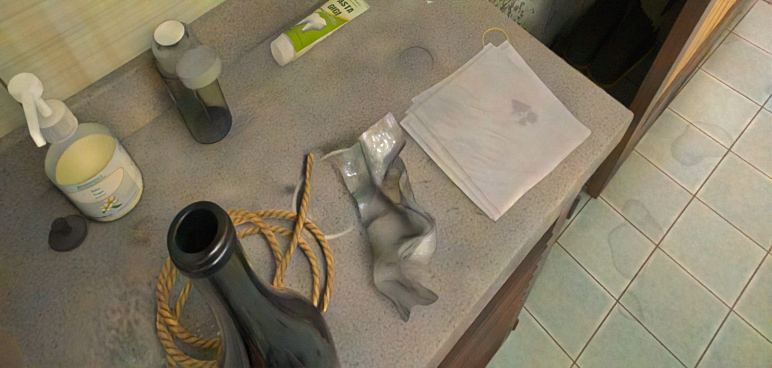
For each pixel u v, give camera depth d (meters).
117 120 0.602
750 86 1.635
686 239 1.388
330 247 0.548
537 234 0.571
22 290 0.535
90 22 0.541
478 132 0.613
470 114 0.627
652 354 1.244
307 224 0.554
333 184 0.588
